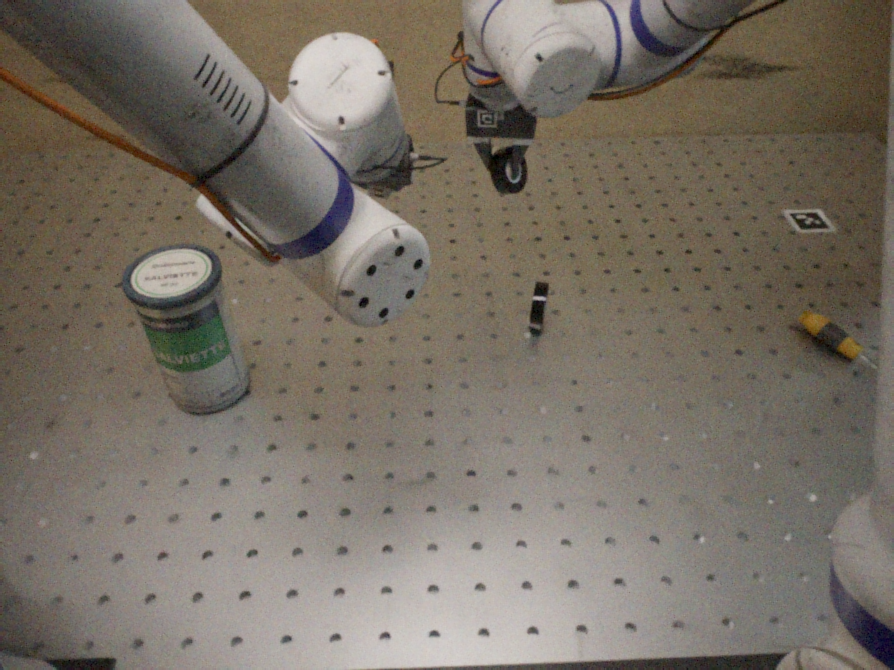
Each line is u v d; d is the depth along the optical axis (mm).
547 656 692
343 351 1020
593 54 741
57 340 1043
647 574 756
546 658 691
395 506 823
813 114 1661
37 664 604
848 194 1326
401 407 938
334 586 750
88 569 766
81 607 734
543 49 721
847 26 1519
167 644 704
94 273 1165
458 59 902
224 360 893
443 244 1216
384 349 1022
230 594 744
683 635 706
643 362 997
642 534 792
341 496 834
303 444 893
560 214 1283
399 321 1067
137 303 798
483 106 962
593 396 949
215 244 1223
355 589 747
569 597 738
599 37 757
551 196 1330
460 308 1089
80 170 1423
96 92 394
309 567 766
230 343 895
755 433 899
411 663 689
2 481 854
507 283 1134
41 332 1057
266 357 1012
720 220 1264
